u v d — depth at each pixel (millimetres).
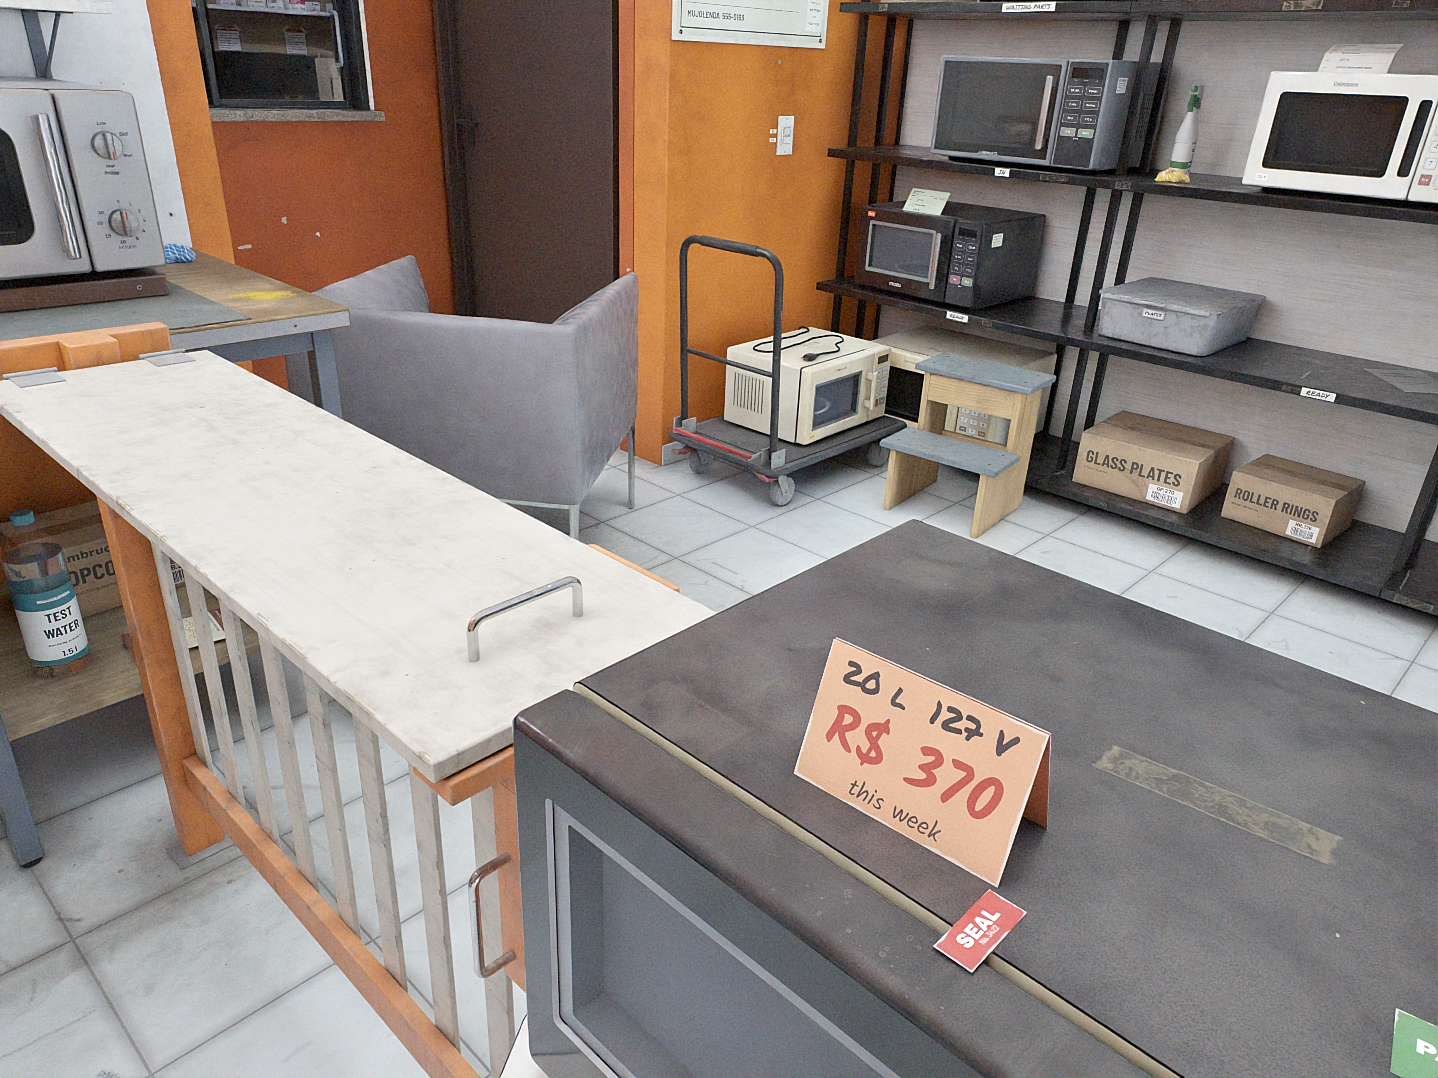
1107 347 2994
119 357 1404
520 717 488
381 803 1159
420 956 1566
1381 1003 357
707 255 3300
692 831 420
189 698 1603
